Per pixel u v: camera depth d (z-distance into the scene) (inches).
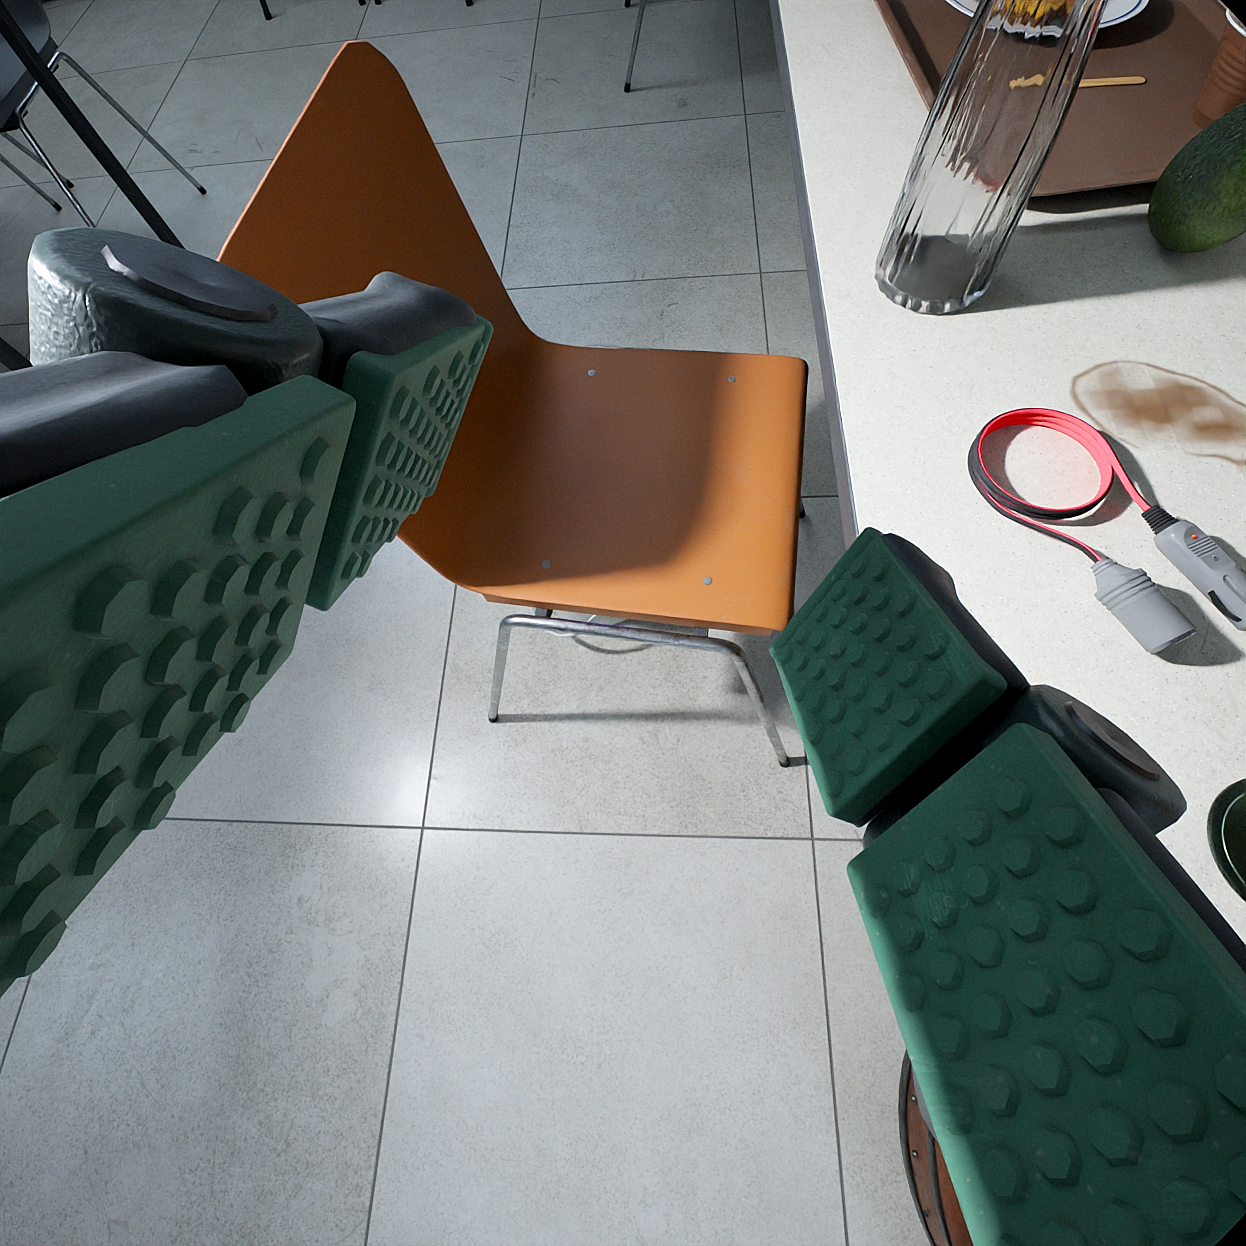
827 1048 34.68
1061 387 15.85
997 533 14.43
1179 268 16.99
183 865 42.46
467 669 46.07
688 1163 33.30
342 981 38.59
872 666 2.84
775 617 26.45
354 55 20.87
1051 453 15.12
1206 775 11.97
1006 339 16.63
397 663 46.85
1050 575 13.90
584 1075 35.37
